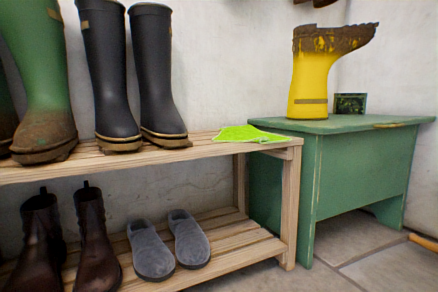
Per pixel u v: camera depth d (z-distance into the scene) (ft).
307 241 2.487
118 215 2.777
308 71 2.608
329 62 2.608
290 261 2.505
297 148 2.255
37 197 2.253
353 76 3.677
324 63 2.596
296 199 2.373
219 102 3.061
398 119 2.622
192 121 2.952
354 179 2.595
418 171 3.086
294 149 2.241
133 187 2.792
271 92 3.375
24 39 1.777
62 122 1.746
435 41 2.896
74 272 2.124
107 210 2.714
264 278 2.436
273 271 2.531
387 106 3.299
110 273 1.881
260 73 3.242
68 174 1.463
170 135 1.800
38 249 1.947
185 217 2.886
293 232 2.442
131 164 1.615
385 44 3.253
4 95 1.919
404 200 3.130
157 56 2.165
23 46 1.785
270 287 2.316
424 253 2.831
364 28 2.547
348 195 2.601
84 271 1.881
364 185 2.697
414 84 3.029
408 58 3.063
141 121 2.372
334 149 2.365
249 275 2.484
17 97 2.193
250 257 2.280
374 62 3.385
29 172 1.376
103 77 2.056
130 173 2.748
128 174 2.741
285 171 2.361
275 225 2.933
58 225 2.171
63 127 1.720
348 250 2.833
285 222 2.449
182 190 3.065
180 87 2.813
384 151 2.746
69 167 1.460
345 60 3.761
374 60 3.382
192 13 2.716
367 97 3.525
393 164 2.875
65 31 2.250
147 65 2.170
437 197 2.990
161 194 2.954
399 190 3.039
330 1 3.248
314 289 2.274
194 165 3.073
